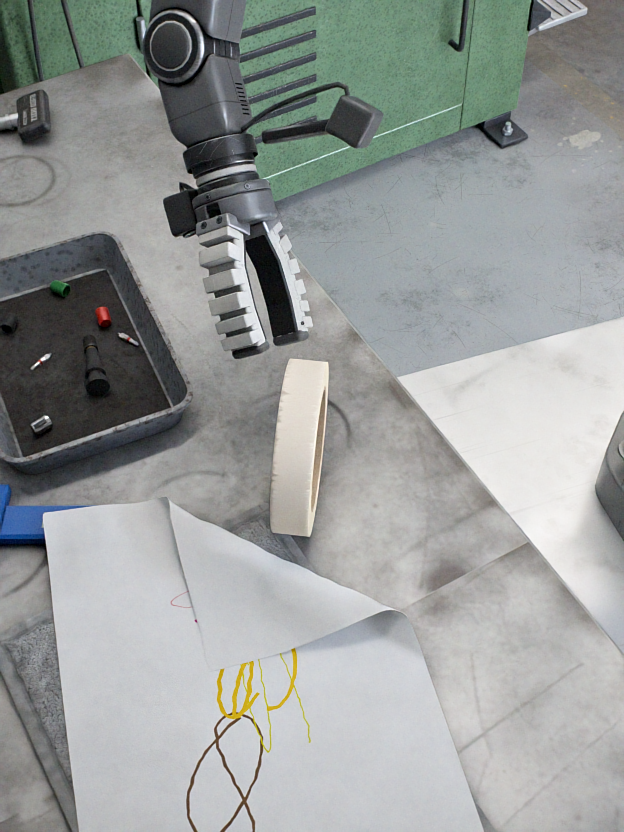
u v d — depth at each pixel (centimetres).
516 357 104.3
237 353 67.8
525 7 217.4
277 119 204.2
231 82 67.6
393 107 217.4
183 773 62.9
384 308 205.2
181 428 79.0
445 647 68.1
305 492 65.7
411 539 73.0
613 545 91.4
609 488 91.5
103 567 71.2
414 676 66.4
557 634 68.6
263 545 72.3
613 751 63.9
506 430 99.0
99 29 173.1
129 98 103.4
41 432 78.2
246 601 69.0
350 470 76.5
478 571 71.4
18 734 65.0
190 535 71.1
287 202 224.0
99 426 78.9
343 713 65.0
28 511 73.4
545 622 69.1
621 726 64.8
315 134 65.7
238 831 60.8
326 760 63.2
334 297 207.2
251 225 69.9
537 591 70.5
